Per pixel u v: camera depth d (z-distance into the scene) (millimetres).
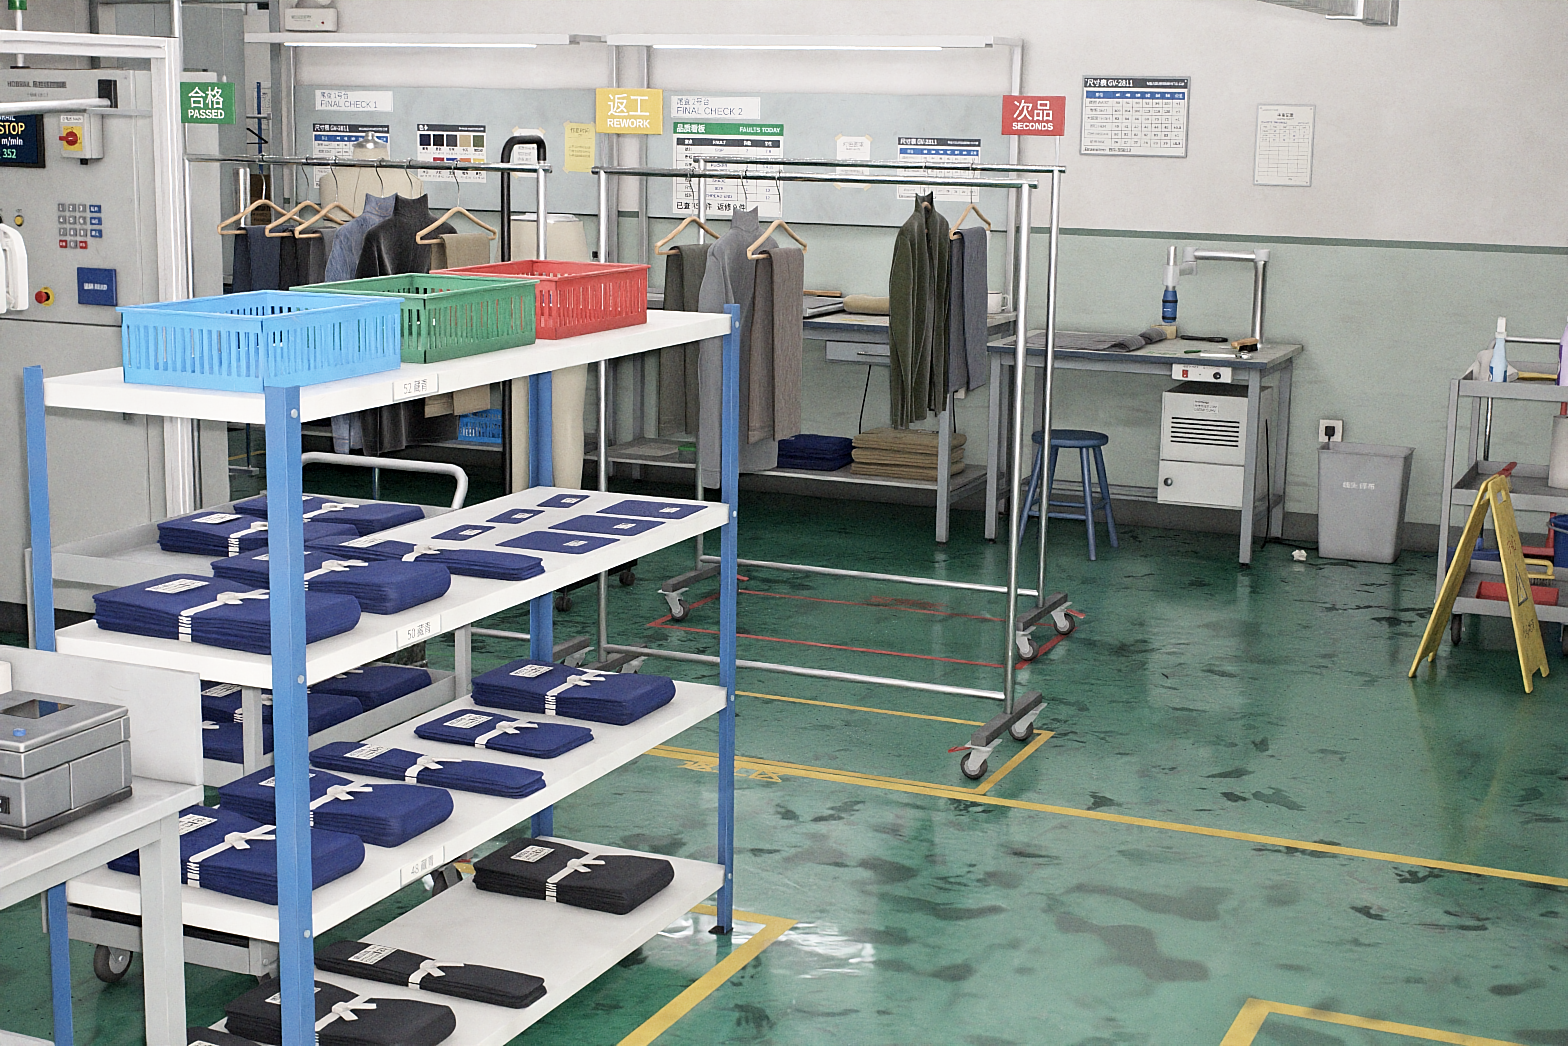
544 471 4704
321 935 4636
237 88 12005
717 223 9811
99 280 6740
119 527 6880
